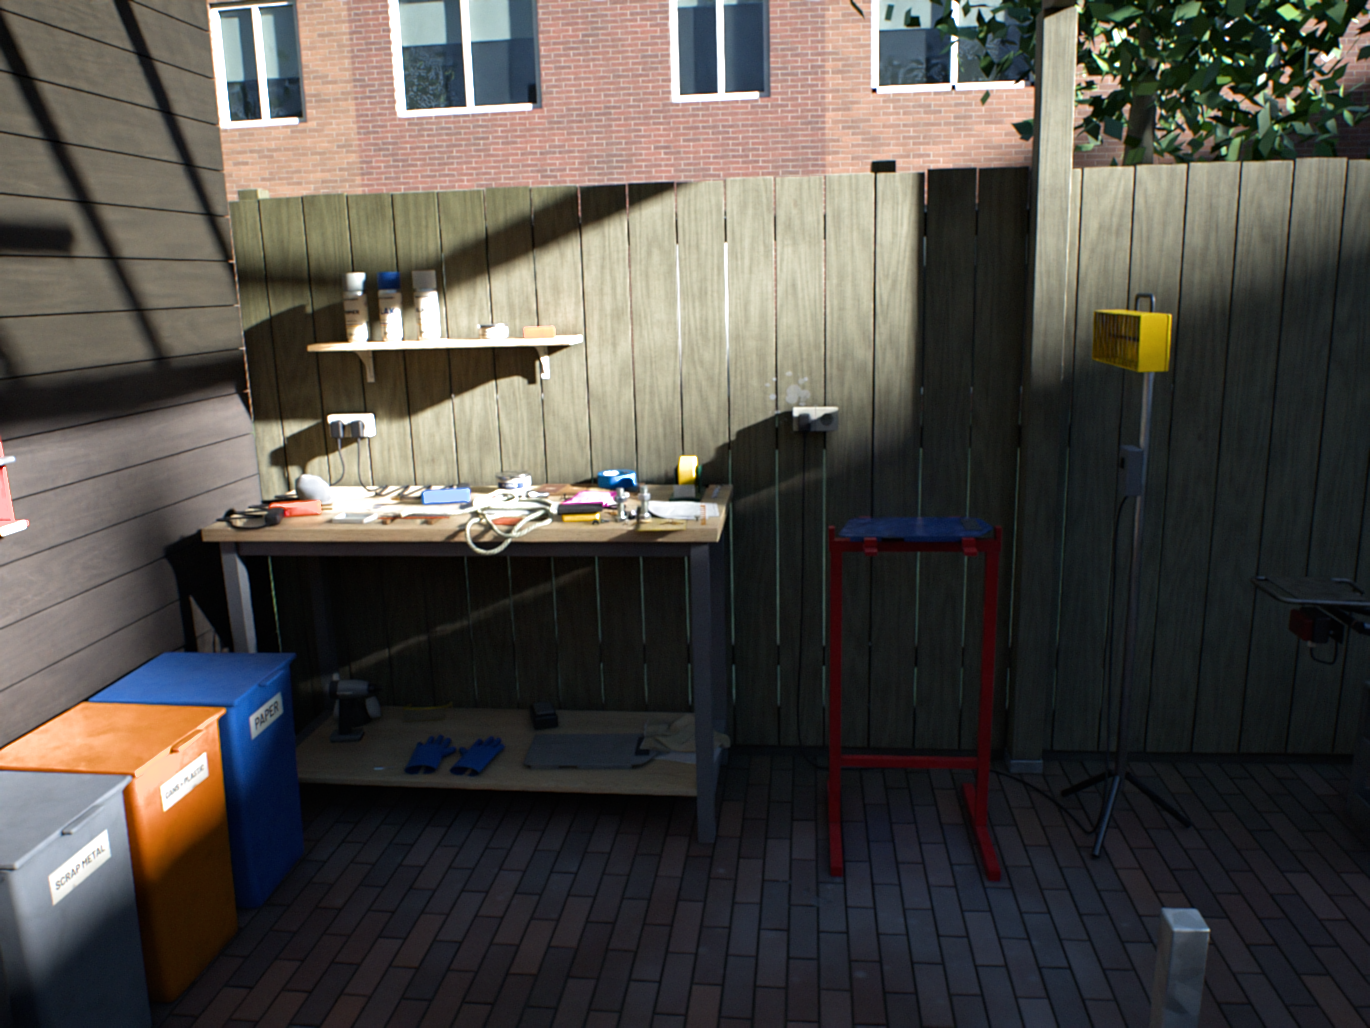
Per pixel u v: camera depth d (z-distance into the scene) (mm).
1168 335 2356
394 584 3387
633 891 2624
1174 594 3105
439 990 2263
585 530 2646
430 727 3260
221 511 3133
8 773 2066
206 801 2336
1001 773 3178
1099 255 2913
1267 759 3209
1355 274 2846
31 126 2330
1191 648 3137
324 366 3245
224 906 2419
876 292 3006
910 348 3031
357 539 2723
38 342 2363
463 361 3192
